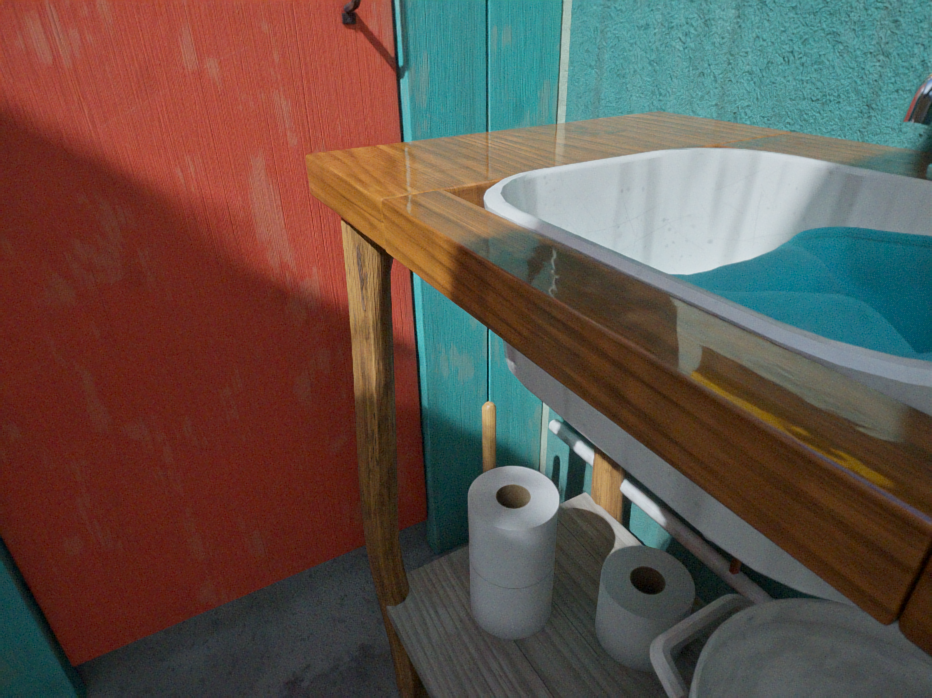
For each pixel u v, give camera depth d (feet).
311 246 2.785
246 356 2.853
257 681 3.314
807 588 0.908
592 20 2.700
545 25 2.837
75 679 3.147
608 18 2.615
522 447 4.024
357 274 1.918
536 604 2.490
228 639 3.542
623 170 1.666
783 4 1.954
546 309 0.906
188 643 3.525
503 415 3.804
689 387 0.690
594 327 0.816
